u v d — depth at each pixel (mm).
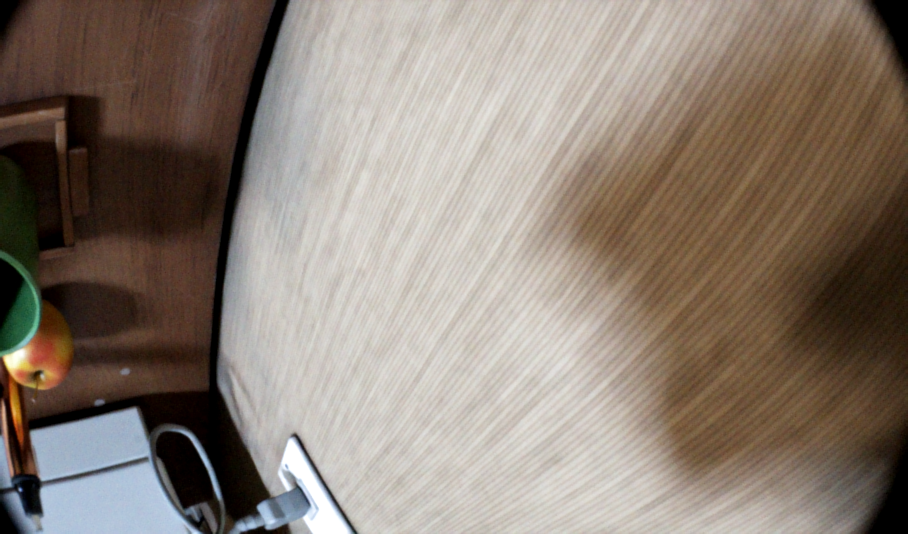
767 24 70
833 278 70
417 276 166
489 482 154
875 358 61
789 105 71
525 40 118
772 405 82
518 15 118
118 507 255
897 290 57
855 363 66
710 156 88
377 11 161
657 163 98
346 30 177
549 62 114
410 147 158
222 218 287
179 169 237
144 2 152
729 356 90
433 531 186
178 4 166
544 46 114
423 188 157
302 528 325
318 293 222
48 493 219
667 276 100
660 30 90
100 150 190
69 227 189
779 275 80
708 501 95
